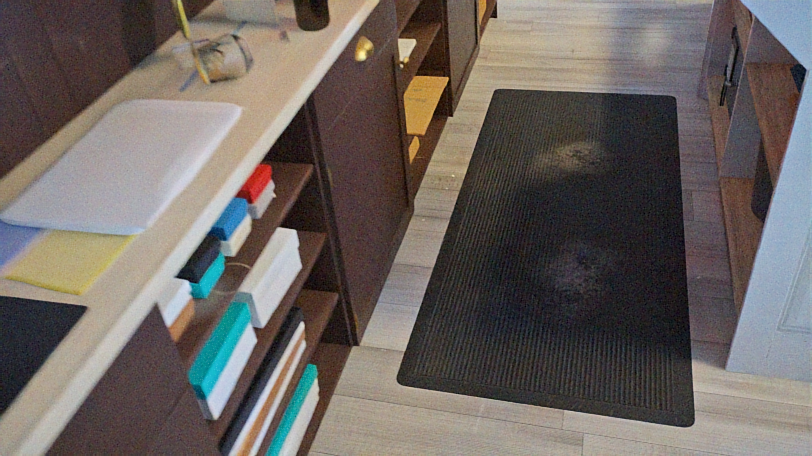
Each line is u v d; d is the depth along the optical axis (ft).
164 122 4.180
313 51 4.890
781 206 5.084
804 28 4.324
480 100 10.283
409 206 7.577
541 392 6.143
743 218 7.189
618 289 7.038
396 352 6.657
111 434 3.046
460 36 9.466
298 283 5.095
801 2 4.240
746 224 7.113
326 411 6.195
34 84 4.064
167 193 3.589
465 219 8.115
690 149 8.859
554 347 6.523
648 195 8.180
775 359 5.955
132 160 3.869
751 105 7.215
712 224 7.707
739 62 8.355
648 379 6.155
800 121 4.676
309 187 5.287
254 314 4.707
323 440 5.964
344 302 6.018
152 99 4.525
